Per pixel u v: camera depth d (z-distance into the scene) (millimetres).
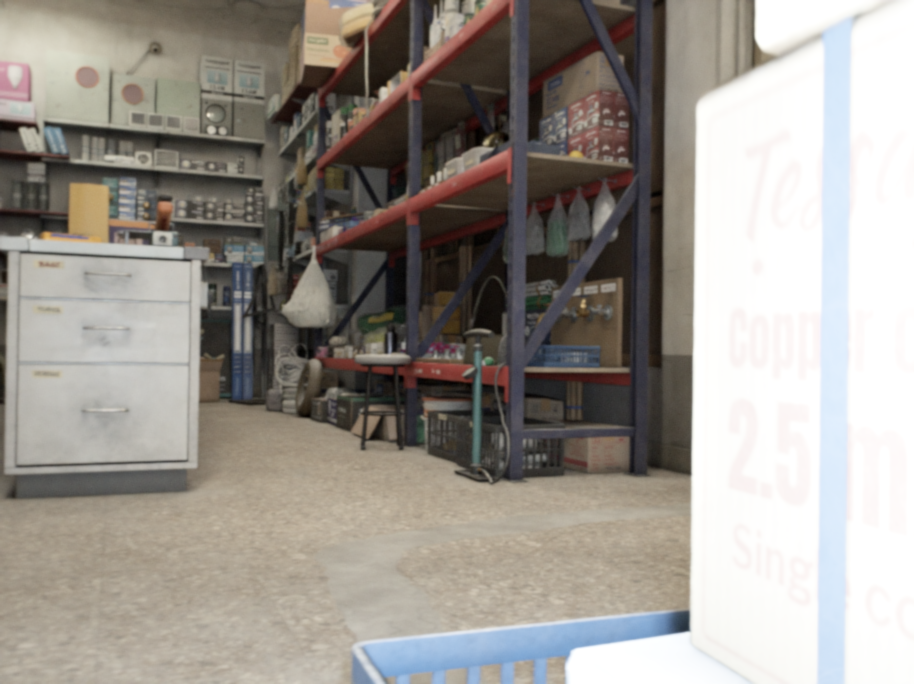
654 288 3765
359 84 6098
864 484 250
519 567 1900
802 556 275
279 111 7785
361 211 6583
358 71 5814
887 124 243
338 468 3441
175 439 2799
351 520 2396
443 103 4734
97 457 2712
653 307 3770
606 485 3101
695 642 334
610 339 3488
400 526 2324
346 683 1225
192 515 2434
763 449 296
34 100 7638
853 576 253
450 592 1695
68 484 2711
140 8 7785
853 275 255
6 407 2616
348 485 3014
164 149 8043
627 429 3358
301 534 2205
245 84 8119
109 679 1227
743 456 307
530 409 3919
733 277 314
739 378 310
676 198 3530
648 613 782
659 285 3731
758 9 290
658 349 3730
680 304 3493
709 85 3345
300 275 7285
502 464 3323
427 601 1631
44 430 2656
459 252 5387
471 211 4538
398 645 698
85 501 2628
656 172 3766
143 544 2068
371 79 5982
